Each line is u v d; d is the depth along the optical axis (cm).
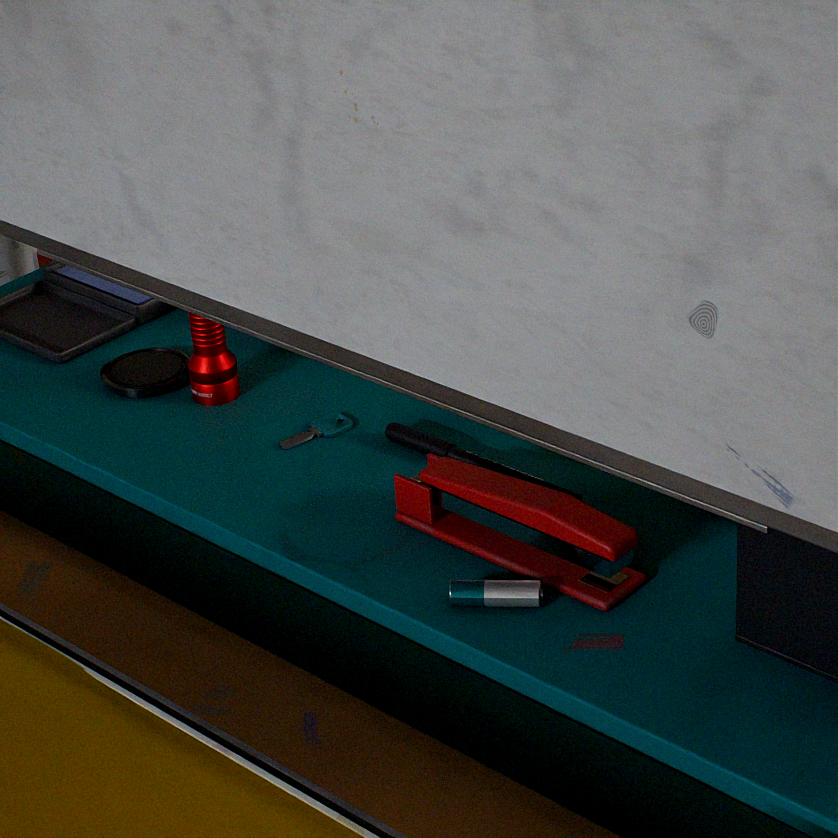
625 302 87.4
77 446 122.5
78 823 82.1
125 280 114.7
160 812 82.1
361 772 99.0
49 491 125.3
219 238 106.5
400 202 95.1
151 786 83.6
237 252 105.9
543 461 117.0
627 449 91.2
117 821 81.9
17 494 128.5
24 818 82.7
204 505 115.2
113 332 135.2
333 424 122.1
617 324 88.3
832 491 83.6
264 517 113.6
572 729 97.9
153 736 86.4
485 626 102.5
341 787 98.1
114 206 112.3
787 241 79.7
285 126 98.7
